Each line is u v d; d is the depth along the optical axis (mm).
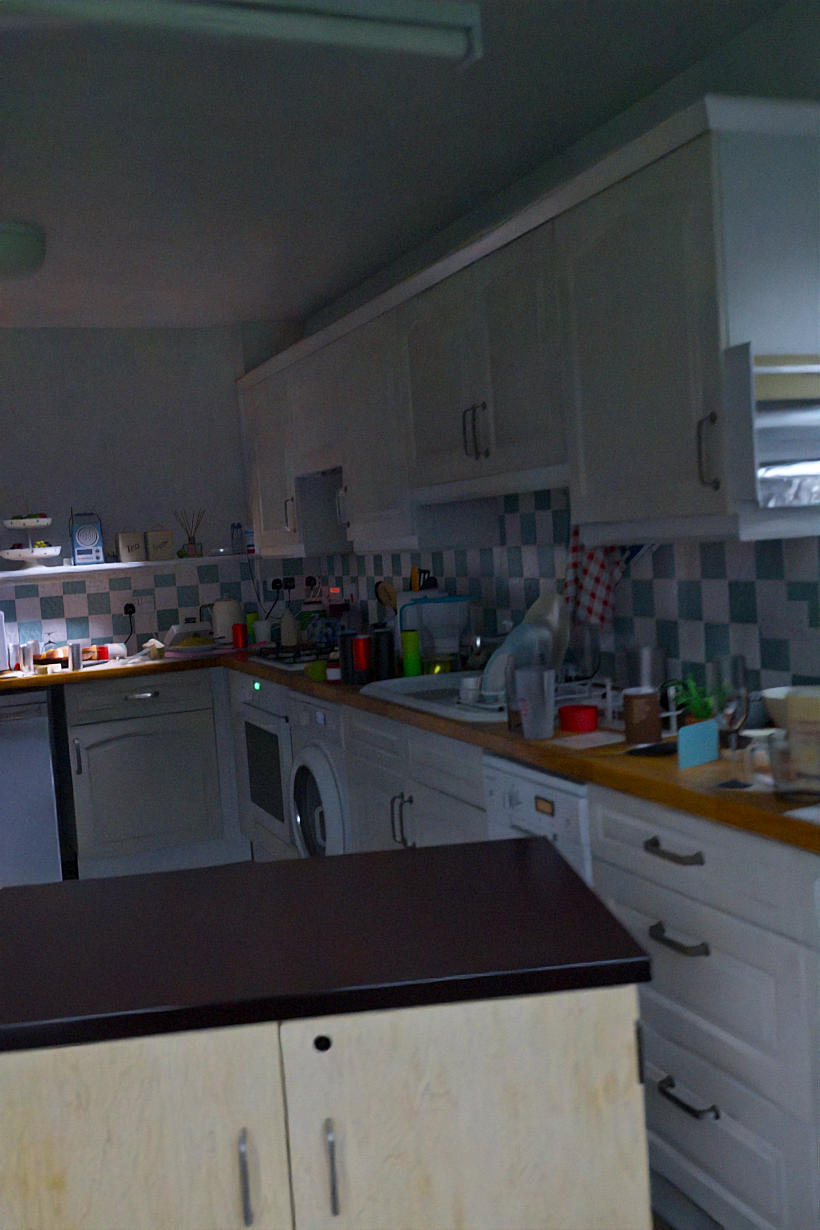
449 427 3435
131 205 3570
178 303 5003
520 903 1693
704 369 2326
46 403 5338
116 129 2934
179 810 5022
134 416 5485
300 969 1493
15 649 5106
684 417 2398
